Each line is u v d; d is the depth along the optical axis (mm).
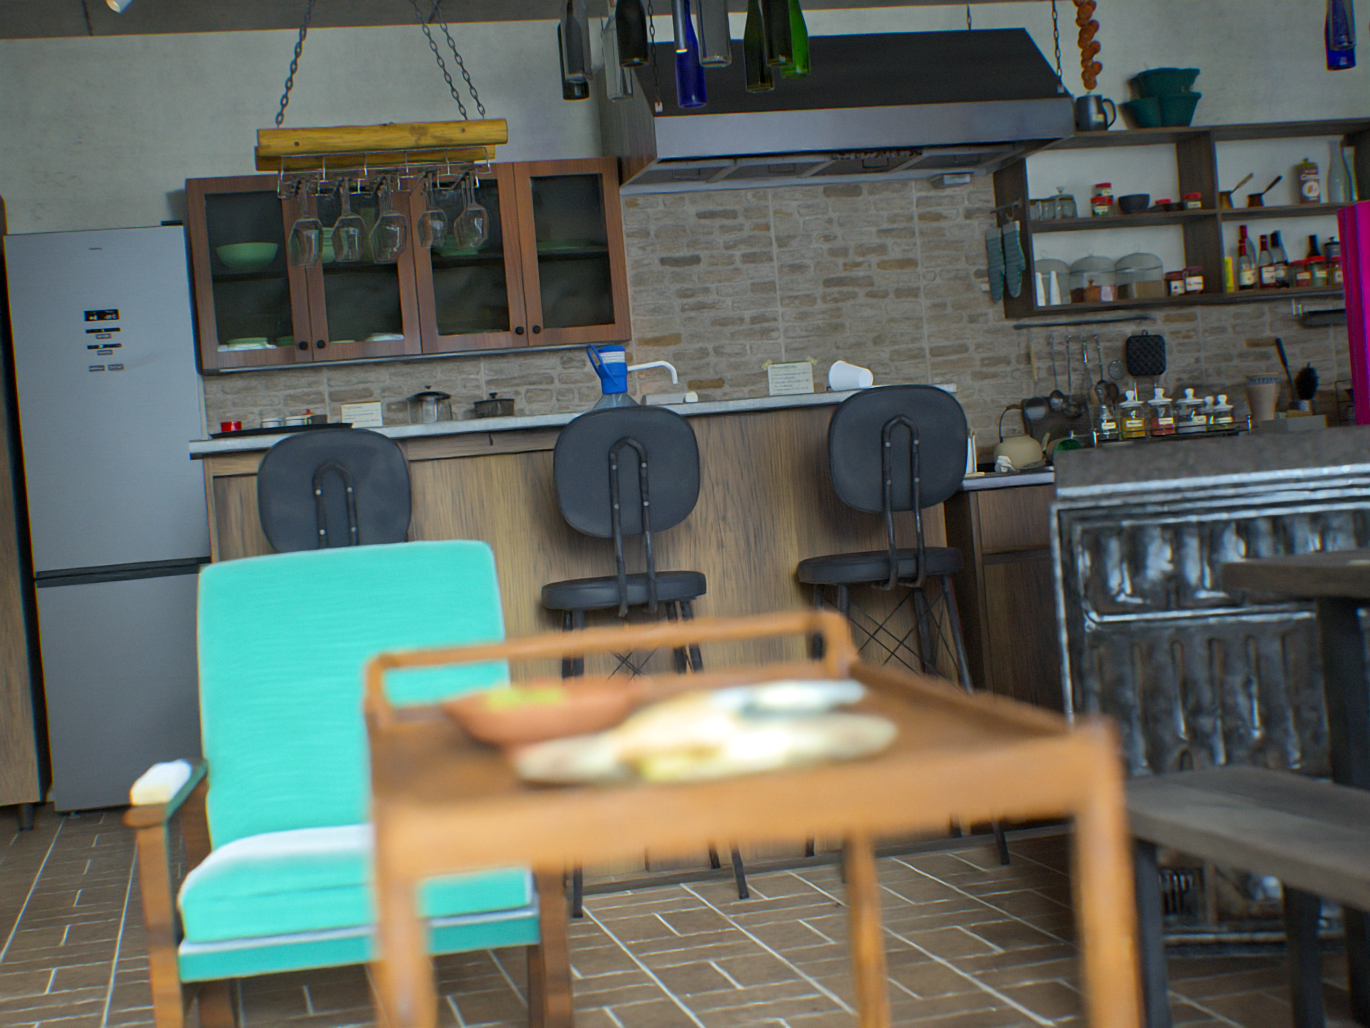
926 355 8667
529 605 5397
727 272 8479
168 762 7349
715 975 4241
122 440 7317
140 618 7329
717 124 7504
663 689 2060
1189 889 4032
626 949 4548
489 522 5375
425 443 5290
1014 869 5056
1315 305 9043
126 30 7906
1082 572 4042
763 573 5480
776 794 1335
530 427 5302
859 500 5016
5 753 7097
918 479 5008
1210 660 3998
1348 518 3925
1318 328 9053
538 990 3917
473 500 5366
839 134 7602
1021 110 7755
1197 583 3993
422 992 1308
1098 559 4034
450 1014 4107
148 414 7337
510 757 1716
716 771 1389
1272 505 3962
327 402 8138
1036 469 5703
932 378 8669
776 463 5488
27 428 7249
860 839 2071
